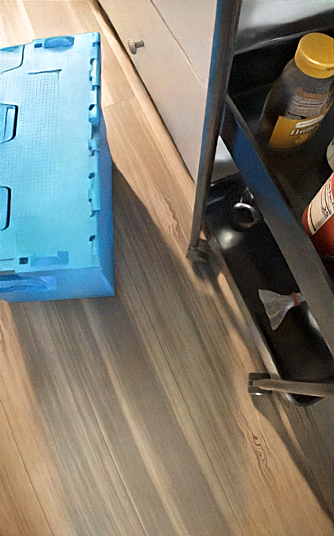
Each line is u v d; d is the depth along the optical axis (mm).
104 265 705
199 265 892
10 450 795
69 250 532
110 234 853
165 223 918
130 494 771
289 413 808
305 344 718
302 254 378
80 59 615
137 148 969
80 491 773
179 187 941
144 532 750
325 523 745
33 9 1107
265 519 752
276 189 369
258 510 757
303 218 431
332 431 795
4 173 567
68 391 826
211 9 408
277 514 754
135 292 879
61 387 829
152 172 952
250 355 841
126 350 847
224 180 721
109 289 807
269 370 690
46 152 574
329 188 353
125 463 787
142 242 908
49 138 580
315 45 330
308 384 448
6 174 566
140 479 779
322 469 775
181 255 899
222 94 373
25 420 811
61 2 1111
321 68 329
